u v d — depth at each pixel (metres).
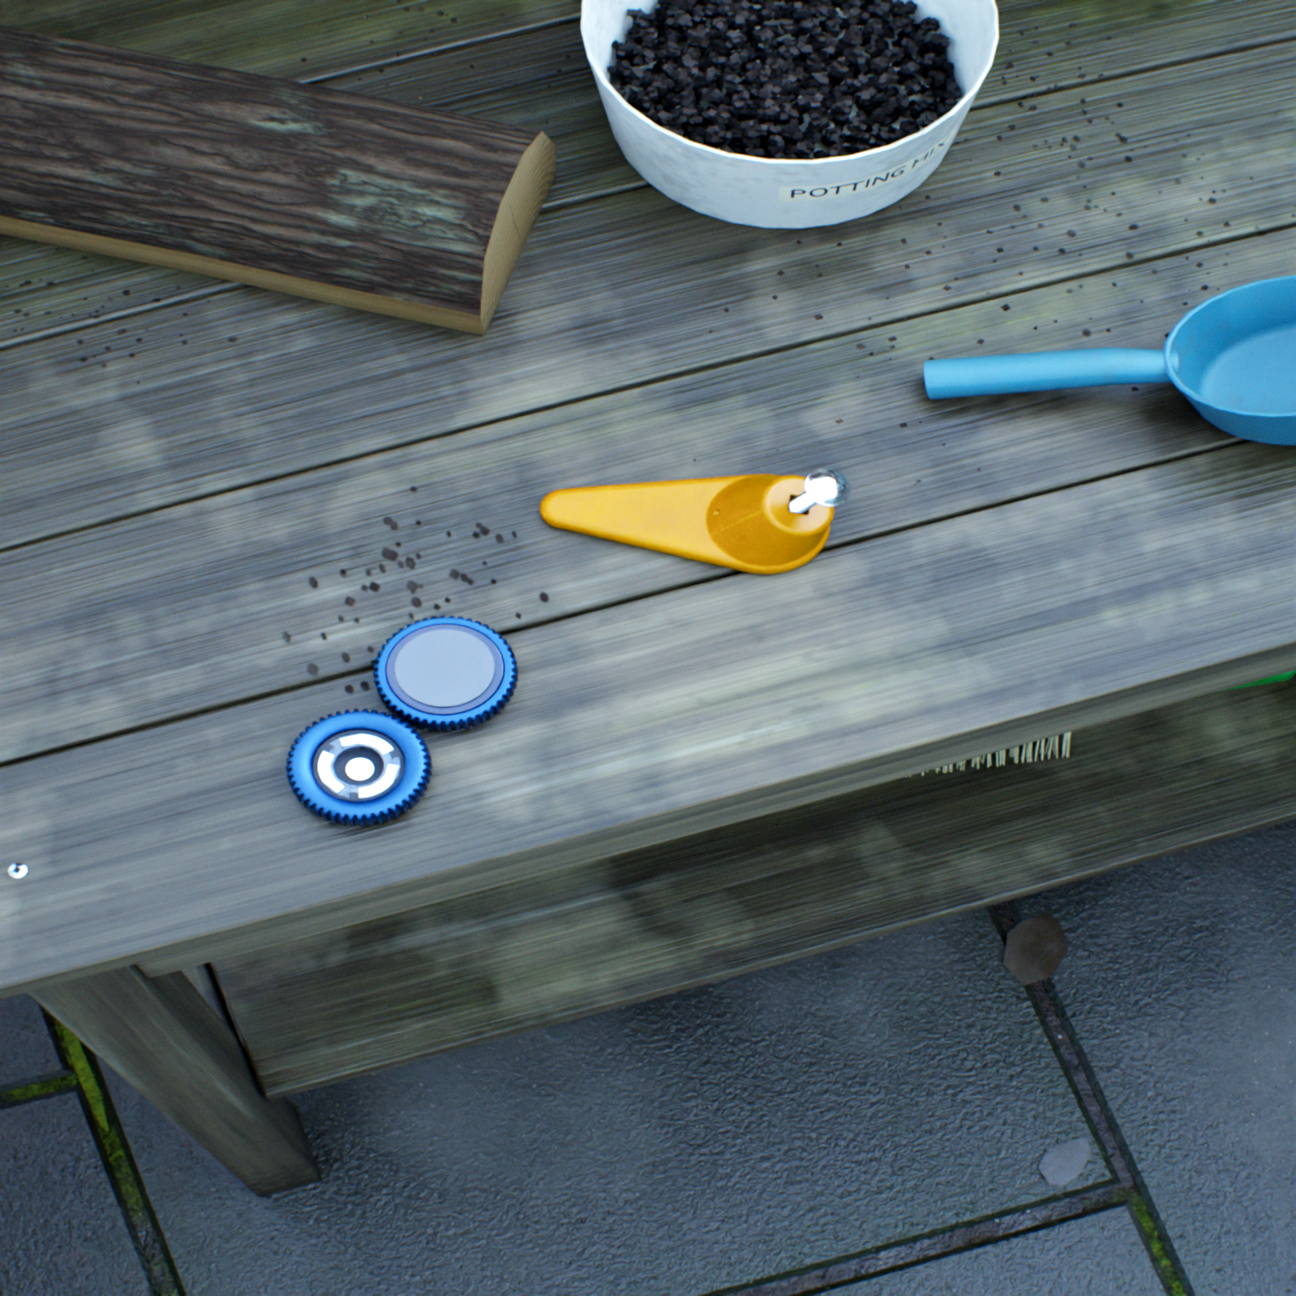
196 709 1.287
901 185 1.350
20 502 1.321
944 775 1.858
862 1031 2.103
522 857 1.274
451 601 1.303
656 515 1.309
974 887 1.832
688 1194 2.061
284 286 1.348
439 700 1.270
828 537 1.314
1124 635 1.298
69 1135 2.075
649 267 1.362
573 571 1.308
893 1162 2.069
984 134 1.388
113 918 1.252
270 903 1.255
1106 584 1.306
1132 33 1.409
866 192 1.336
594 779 1.274
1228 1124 2.077
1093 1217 2.054
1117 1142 2.077
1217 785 1.855
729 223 1.370
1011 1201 2.058
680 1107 2.083
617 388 1.342
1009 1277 2.039
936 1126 2.078
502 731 1.282
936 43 1.369
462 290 1.312
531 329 1.351
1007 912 2.138
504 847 1.264
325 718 1.284
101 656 1.294
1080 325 1.351
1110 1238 2.049
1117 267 1.367
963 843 1.842
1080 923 2.130
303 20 1.411
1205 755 1.862
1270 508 1.319
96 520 1.318
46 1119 2.079
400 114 1.306
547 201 1.374
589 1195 2.061
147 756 1.278
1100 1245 2.047
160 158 1.298
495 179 1.285
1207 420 1.334
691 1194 2.061
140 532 1.315
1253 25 1.411
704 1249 2.047
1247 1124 2.077
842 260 1.363
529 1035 2.102
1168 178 1.379
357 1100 2.085
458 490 1.322
